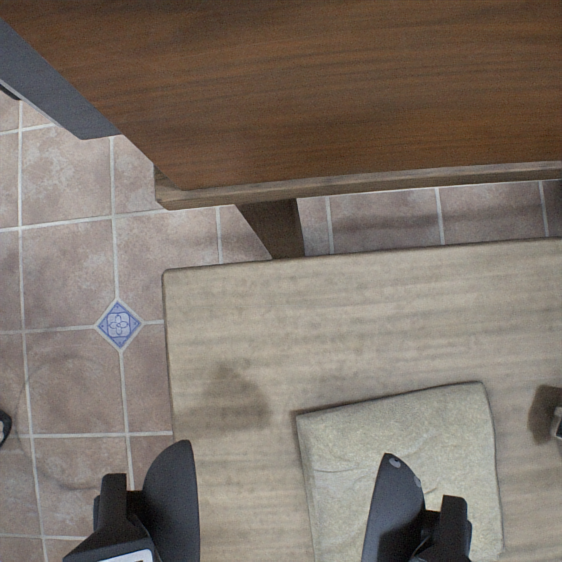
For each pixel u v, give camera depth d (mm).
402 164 318
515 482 325
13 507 1097
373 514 120
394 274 340
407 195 1081
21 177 1147
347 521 324
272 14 148
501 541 318
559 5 145
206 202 356
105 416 1096
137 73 177
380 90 208
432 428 311
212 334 345
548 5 146
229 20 150
